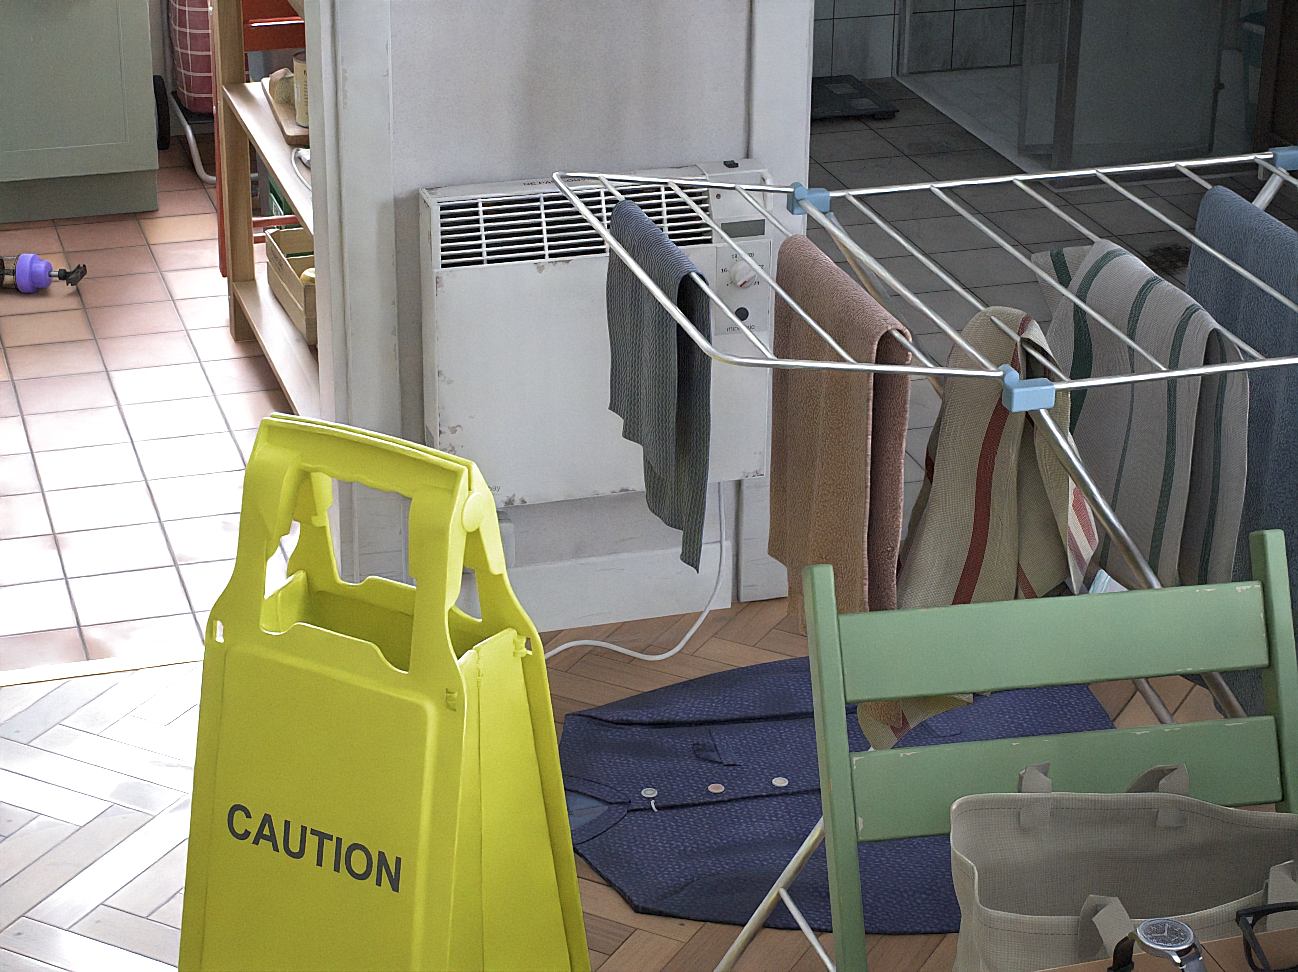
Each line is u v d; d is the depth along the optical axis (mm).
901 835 2276
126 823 3451
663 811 3475
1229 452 2494
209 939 2255
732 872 3334
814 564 2527
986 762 2293
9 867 3356
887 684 2284
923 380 4806
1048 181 5808
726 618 3980
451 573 2091
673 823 3449
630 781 3533
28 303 5116
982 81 6518
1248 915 1835
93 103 5419
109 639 3901
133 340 4951
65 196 5536
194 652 3863
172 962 3175
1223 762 2329
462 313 3610
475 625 2205
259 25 4841
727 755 3598
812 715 3707
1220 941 1902
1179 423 2504
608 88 3660
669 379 2487
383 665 2130
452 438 3676
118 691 3762
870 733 2651
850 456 2467
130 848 3398
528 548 3893
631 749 3614
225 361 4864
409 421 3763
